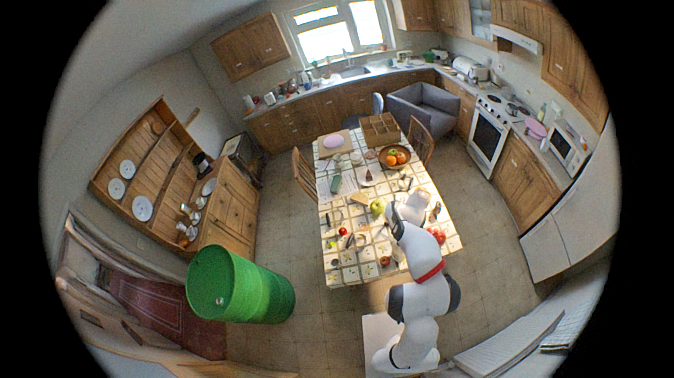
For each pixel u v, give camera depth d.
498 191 1.596
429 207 1.067
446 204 1.776
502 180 1.433
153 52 0.842
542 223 0.819
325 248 1.113
